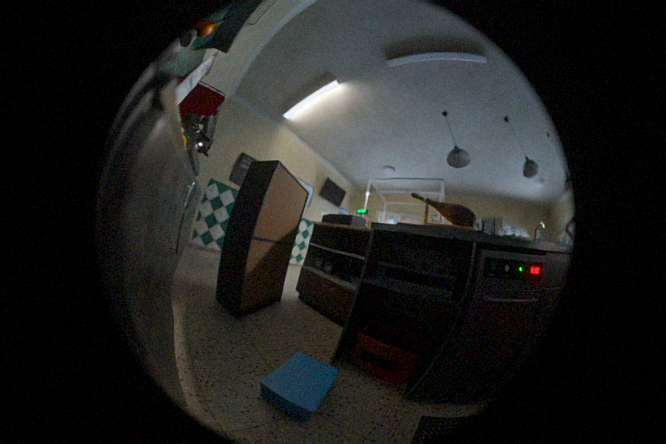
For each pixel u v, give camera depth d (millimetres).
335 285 1193
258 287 923
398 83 1053
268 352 520
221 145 1652
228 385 172
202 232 1618
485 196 2214
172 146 131
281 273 1228
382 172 3317
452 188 2719
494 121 653
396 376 392
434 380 215
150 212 121
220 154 1681
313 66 1052
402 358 436
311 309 1300
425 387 215
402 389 309
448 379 174
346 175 4019
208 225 1698
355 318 671
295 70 1119
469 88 545
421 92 1034
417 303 842
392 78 1011
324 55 866
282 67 1048
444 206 913
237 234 833
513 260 209
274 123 2292
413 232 547
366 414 171
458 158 1002
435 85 825
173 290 497
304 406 163
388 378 408
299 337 775
